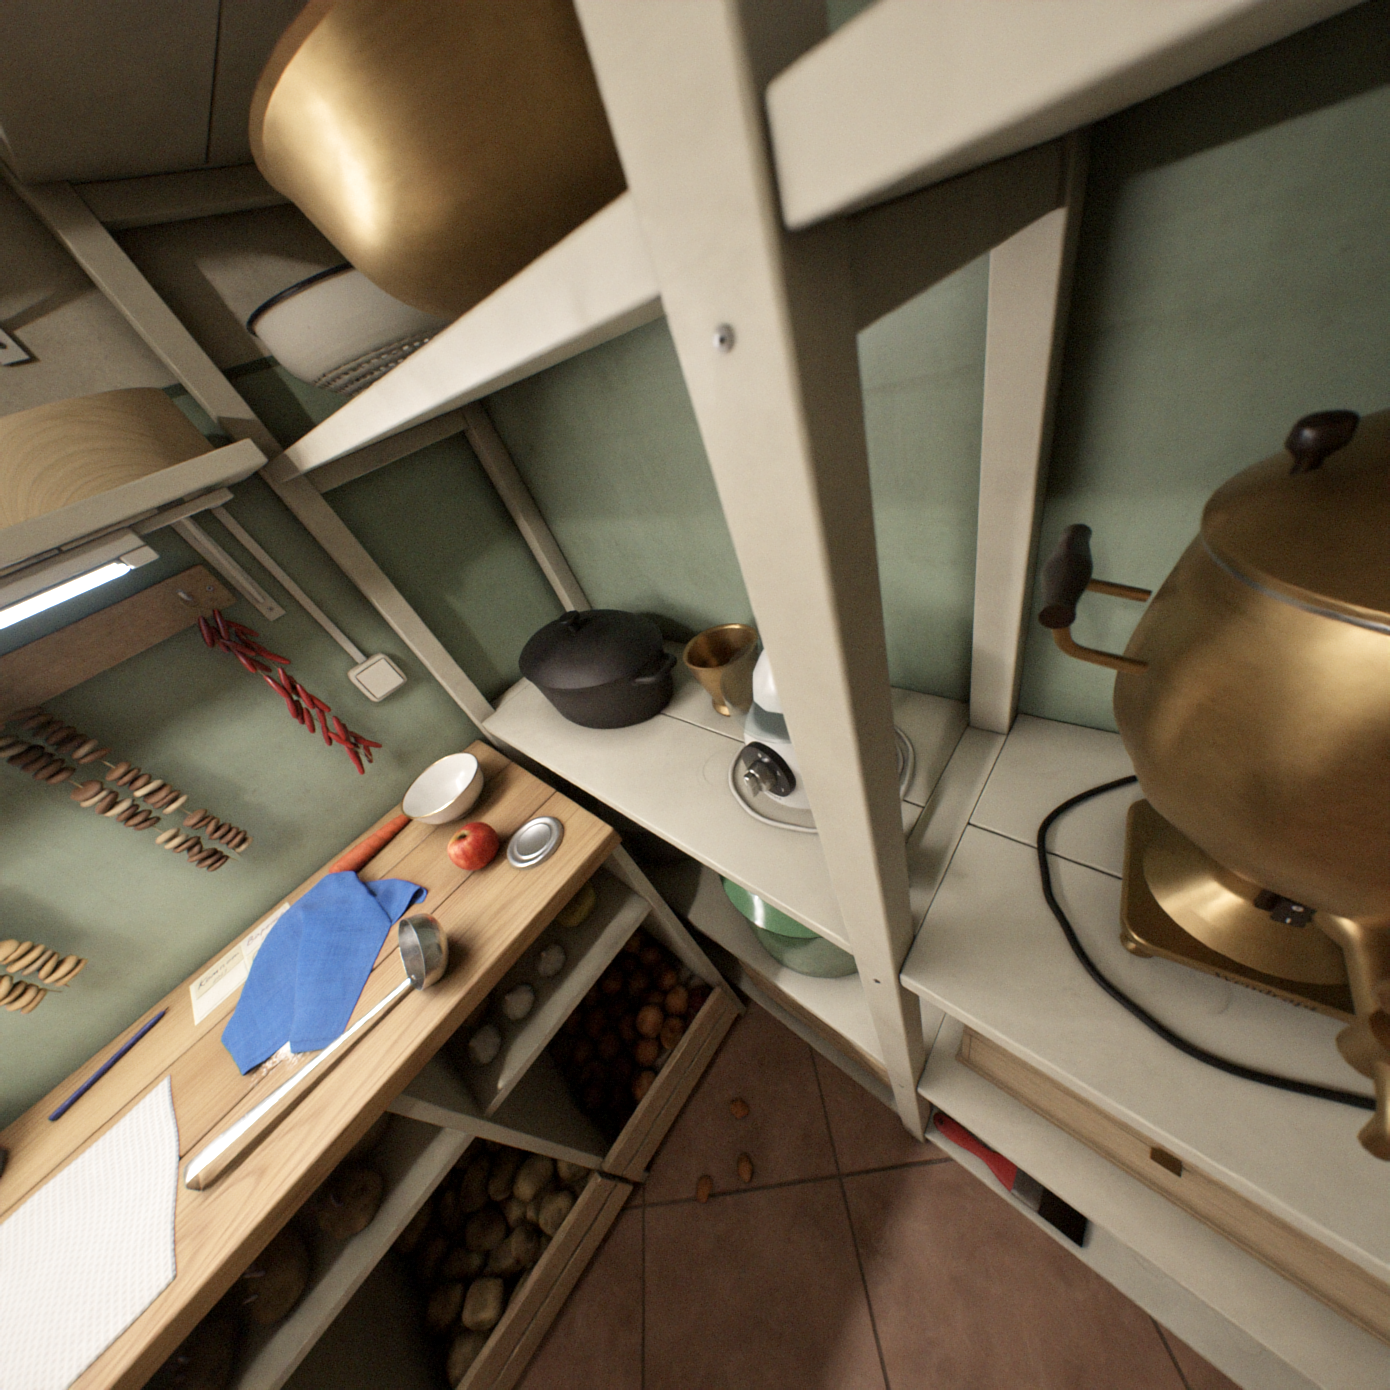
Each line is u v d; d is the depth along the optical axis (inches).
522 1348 32.20
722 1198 38.22
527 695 37.74
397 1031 22.02
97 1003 26.64
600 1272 37.34
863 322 6.20
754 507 6.56
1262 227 10.20
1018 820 18.15
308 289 17.41
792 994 30.78
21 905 23.91
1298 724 7.36
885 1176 36.27
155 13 14.50
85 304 21.40
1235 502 8.35
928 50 3.26
